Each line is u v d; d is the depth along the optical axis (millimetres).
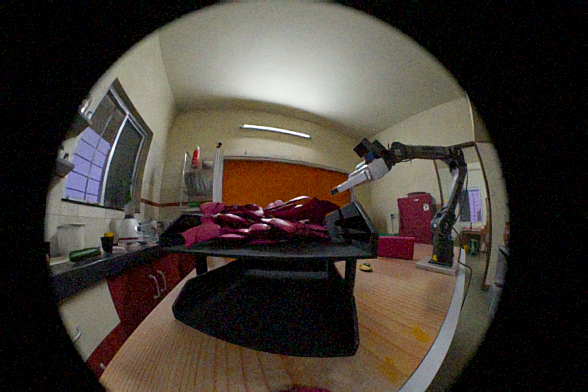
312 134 2070
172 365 73
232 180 1071
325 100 1468
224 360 104
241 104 1569
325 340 132
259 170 1128
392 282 256
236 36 371
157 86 563
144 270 477
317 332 149
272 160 1096
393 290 219
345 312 155
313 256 108
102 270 187
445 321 68
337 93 1271
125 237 604
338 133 2267
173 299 219
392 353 79
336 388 63
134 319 298
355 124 1920
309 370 93
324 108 1657
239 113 1674
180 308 173
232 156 1008
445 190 2224
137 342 78
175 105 1168
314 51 614
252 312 205
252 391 68
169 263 784
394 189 1965
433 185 1175
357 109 1509
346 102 1417
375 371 67
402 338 93
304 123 2022
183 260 1037
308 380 80
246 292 281
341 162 2265
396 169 1836
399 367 55
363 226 116
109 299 194
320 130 2126
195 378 69
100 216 422
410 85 526
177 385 51
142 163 940
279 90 1334
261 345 131
